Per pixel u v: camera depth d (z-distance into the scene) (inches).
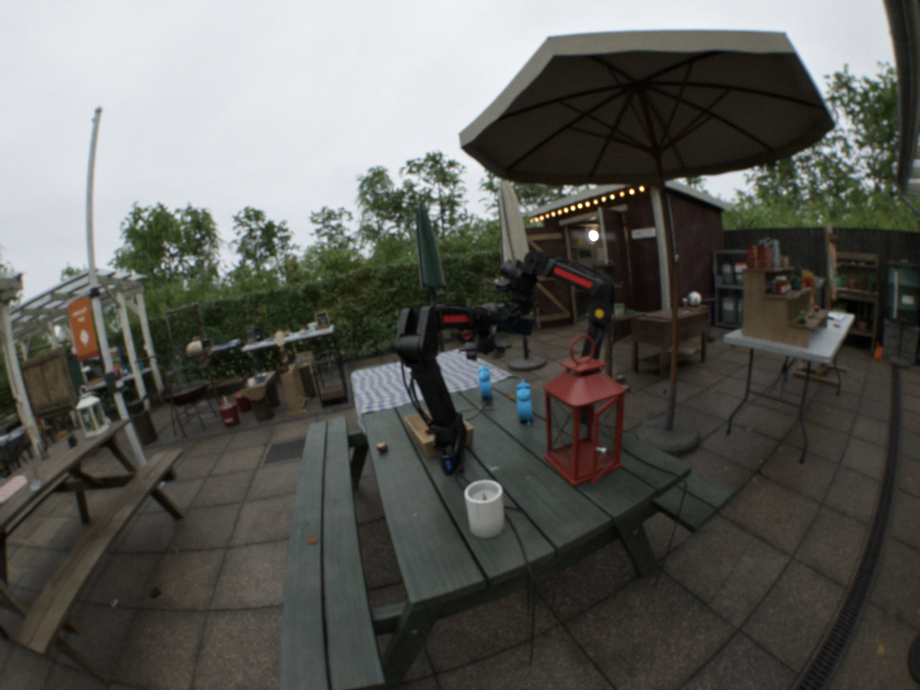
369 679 19.59
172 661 25.66
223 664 28.68
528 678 28.74
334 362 241.08
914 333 45.80
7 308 51.82
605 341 118.99
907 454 23.87
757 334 56.94
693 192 151.98
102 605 30.17
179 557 51.49
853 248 85.17
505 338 238.05
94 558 27.17
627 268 181.55
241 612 40.30
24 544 32.67
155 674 21.63
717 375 108.52
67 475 51.80
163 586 41.78
